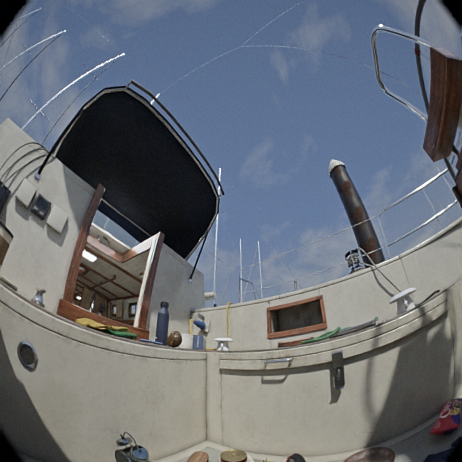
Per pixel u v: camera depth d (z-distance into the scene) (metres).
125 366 0.406
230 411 0.567
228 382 0.637
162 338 0.980
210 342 1.316
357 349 0.436
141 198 1.716
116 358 0.391
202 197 1.741
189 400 0.565
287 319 1.286
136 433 0.320
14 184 0.407
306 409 0.441
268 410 0.504
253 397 0.557
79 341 0.308
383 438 0.219
